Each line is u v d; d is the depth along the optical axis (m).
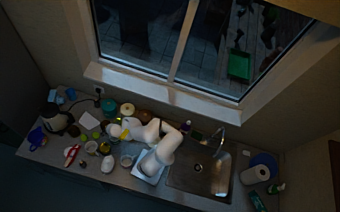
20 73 1.400
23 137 1.659
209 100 1.597
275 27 2.445
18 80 1.402
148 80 1.571
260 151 1.792
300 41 1.012
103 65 1.554
